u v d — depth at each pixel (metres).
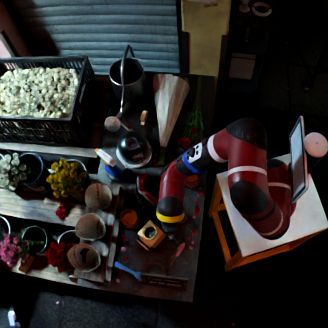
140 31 1.918
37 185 1.796
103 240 1.471
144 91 1.755
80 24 1.925
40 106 1.660
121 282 1.529
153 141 1.764
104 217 1.507
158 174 1.699
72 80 1.696
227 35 1.613
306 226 1.520
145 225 1.497
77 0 1.734
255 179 0.871
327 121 2.530
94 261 1.528
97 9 1.787
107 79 1.956
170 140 1.757
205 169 1.123
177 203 1.220
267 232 1.087
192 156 1.115
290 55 2.787
